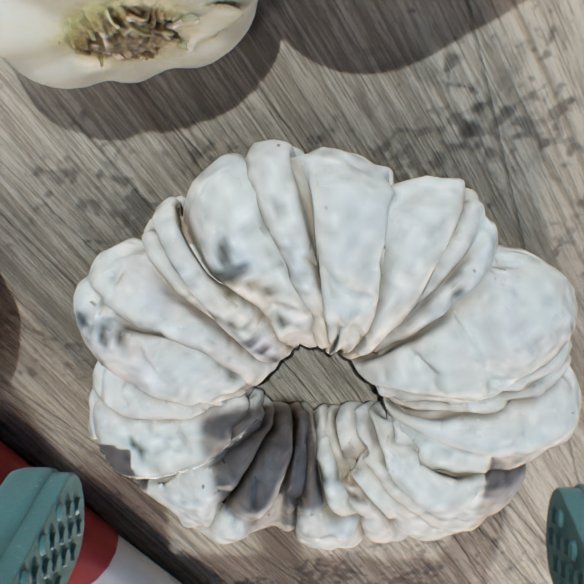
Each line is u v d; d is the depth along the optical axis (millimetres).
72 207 182
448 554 254
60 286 195
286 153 160
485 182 178
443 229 163
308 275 161
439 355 172
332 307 164
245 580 263
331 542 210
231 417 194
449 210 163
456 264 168
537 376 183
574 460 229
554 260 190
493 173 176
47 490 141
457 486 197
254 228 161
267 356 178
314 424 206
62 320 201
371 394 215
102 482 236
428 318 173
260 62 162
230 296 166
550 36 159
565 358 189
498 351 172
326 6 156
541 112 168
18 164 176
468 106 168
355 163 163
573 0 155
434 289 170
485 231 170
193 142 173
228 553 254
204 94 166
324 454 200
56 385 214
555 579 144
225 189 161
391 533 213
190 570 260
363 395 215
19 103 168
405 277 164
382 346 181
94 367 210
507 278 173
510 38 159
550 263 190
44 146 173
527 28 158
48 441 226
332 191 157
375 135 171
